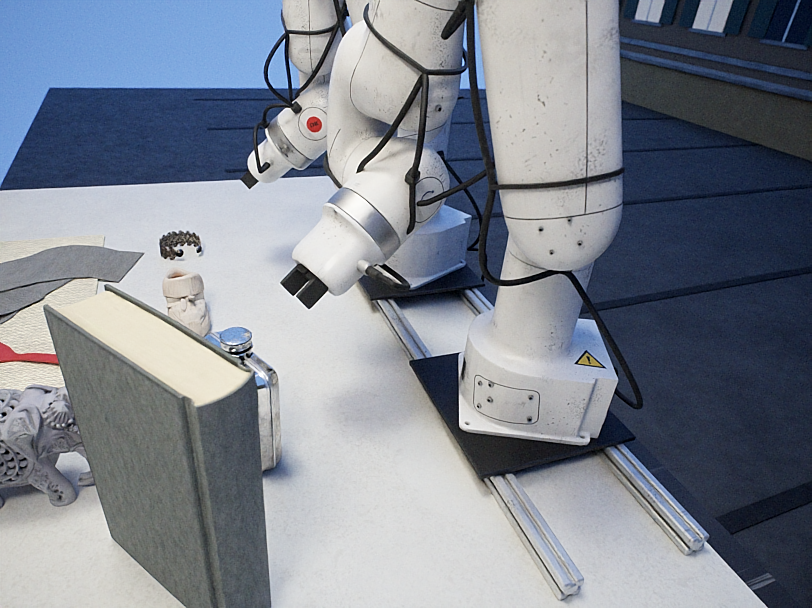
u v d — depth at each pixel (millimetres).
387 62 442
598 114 331
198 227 971
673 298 2493
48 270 790
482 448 536
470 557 465
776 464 1655
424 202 496
